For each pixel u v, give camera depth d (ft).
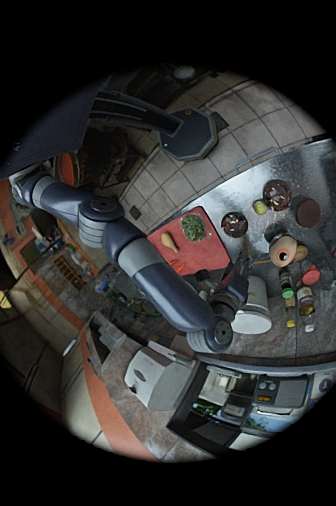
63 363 4.952
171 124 1.675
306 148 0.345
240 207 1.141
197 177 3.466
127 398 1.477
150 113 1.093
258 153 0.814
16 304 4.081
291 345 0.917
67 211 0.589
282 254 0.884
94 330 4.102
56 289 7.390
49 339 5.546
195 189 3.799
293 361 0.735
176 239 1.828
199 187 3.688
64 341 6.505
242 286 0.739
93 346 2.284
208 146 2.089
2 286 1.261
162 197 4.568
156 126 1.511
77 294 8.723
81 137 0.500
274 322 1.369
